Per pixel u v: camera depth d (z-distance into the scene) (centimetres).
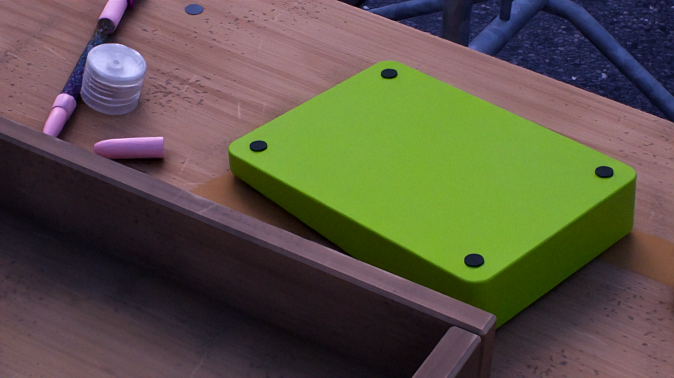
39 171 63.9
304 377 59.3
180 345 60.4
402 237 63.0
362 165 67.3
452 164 67.0
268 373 59.4
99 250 64.5
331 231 65.5
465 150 67.8
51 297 62.3
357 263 58.6
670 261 66.0
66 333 60.8
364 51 77.3
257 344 60.6
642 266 65.7
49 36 77.6
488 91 75.1
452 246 62.3
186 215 60.7
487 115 70.1
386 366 59.5
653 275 65.3
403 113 70.5
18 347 60.1
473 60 77.0
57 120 71.0
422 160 67.4
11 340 60.4
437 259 61.7
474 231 63.0
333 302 59.1
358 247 64.6
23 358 59.7
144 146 69.7
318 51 77.2
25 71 75.3
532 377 60.6
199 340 60.7
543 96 74.9
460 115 70.2
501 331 62.5
